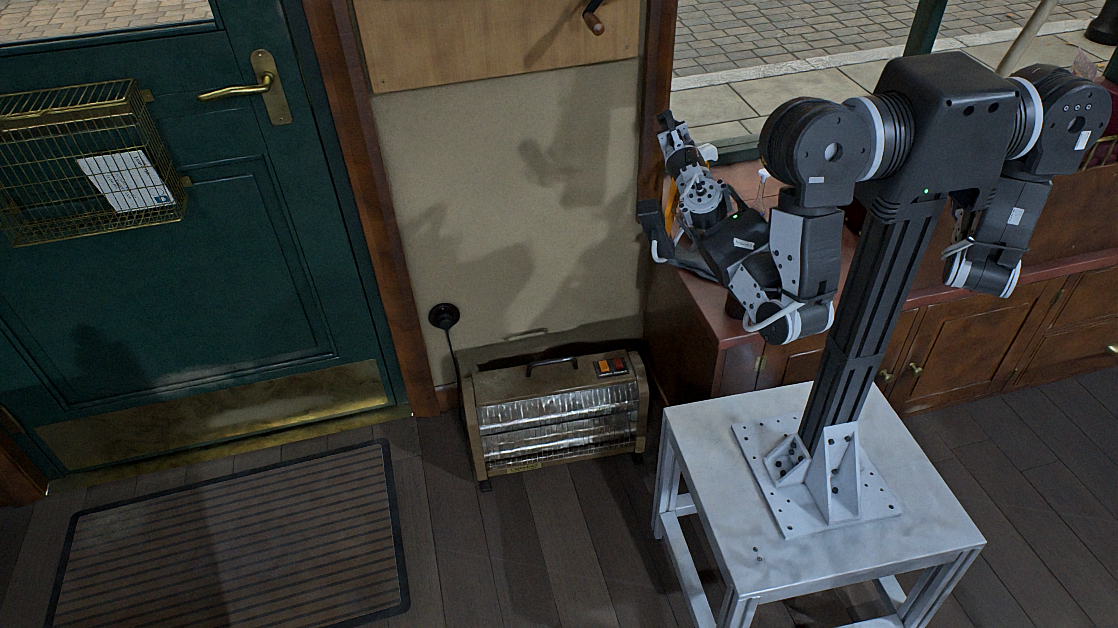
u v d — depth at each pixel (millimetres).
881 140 793
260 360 1850
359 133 1434
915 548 1201
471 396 1693
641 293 1970
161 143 1409
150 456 1955
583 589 1655
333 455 1951
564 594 1647
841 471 1260
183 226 1542
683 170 1028
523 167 1610
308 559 1725
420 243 1673
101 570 1721
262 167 1509
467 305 1836
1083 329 1839
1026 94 818
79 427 1823
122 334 1682
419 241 1669
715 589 1645
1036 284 1657
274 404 1943
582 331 2009
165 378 1810
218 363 1811
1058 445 1909
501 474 1850
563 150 1607
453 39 1363
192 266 1611
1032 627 1560
